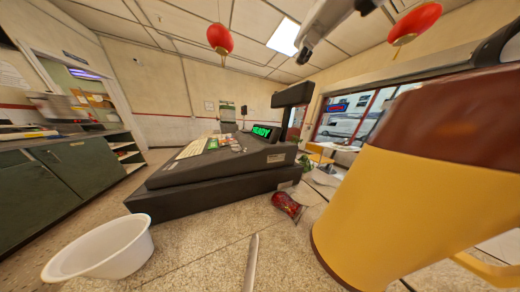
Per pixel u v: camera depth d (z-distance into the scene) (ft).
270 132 0.931
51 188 2.530
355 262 0.389
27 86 3.384
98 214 3.023
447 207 0.219
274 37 5.122
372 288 0.395
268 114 12.223
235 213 0.772
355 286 0.414
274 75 9.413
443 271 0.521
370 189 0.322
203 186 0.670
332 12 0.374
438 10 2.530
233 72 9.003
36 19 3.725
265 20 4.325
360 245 0.363
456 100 0.195
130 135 5.104
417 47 4.241
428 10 2.552
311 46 0.490
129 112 7.229
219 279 0.451
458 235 0.227
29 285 1.751
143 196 0.557
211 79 8.594
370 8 0.230
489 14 3.113
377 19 4.012
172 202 0.625
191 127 9.539
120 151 4.844
